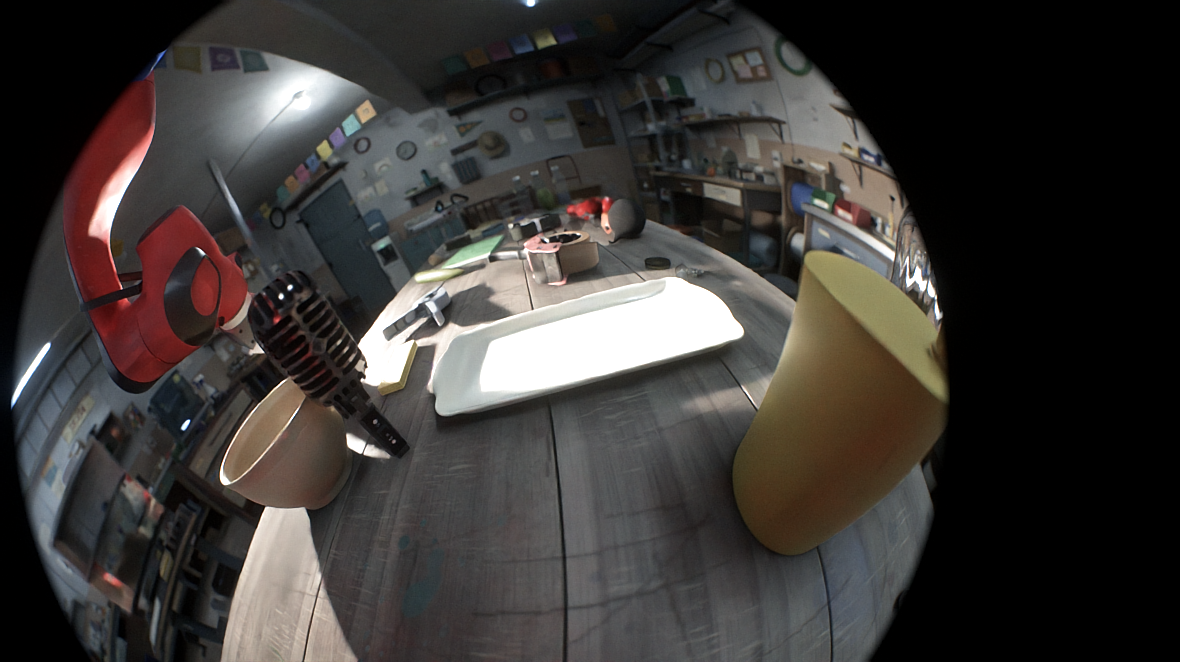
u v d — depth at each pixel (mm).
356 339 1974
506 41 976
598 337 262
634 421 188
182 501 1445
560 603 121
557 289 393
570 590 125
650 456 163
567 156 2222
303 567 196
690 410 170
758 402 140
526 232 698
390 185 2717
